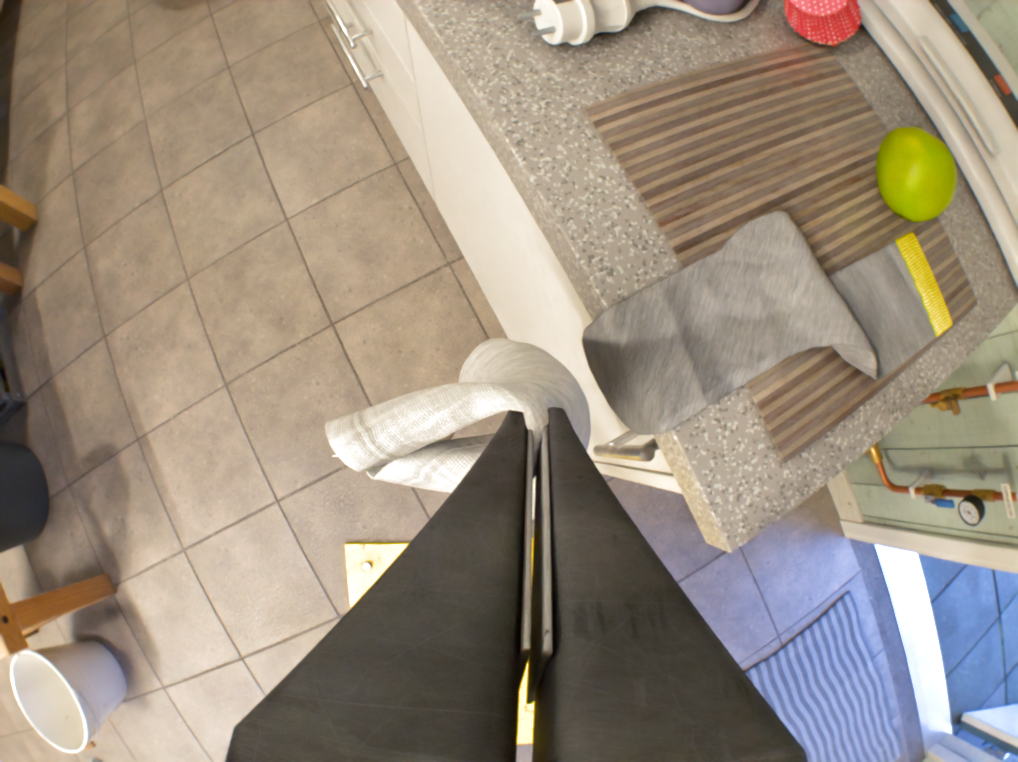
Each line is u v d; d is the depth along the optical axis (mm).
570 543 84
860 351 304
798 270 309
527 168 321
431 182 995
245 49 1284
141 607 1104
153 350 1179
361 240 1232
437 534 83
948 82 296
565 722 59
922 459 842
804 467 309
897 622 1190
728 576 1186
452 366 1210
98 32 1282
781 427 308
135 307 1188
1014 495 558
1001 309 333
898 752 1129
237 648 1111
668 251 319
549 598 75
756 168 327
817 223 325
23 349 1155
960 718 1158
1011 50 330
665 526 1193
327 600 1138
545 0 297
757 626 1174
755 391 309
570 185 321
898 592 1194
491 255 799
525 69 329
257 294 1207
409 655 64
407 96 772
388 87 896
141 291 1193
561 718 60
